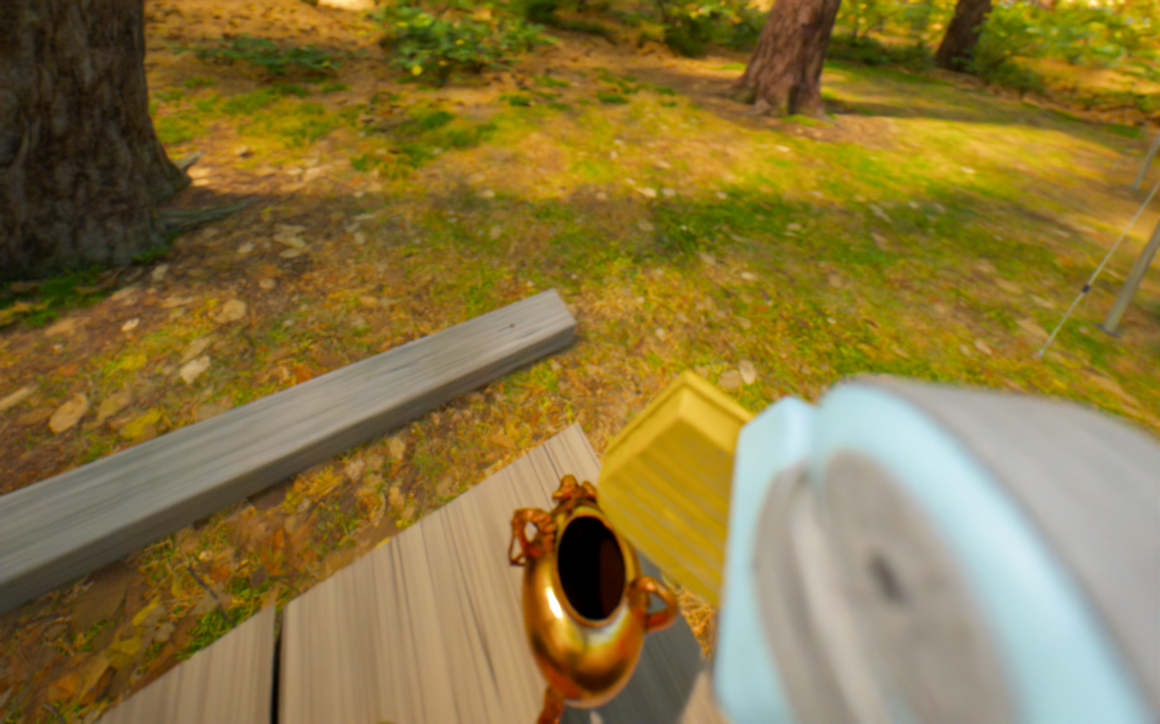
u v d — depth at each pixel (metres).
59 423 0.832
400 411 0.907
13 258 1.094
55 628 0.600
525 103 3.050
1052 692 0.062
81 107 1.137
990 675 0.066
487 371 1.022
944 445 0.086
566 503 0.310
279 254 1.339
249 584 0.665
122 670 0.574
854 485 0.094
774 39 3.863
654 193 2.059
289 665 0.273
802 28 3.712
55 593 0.630
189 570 0.670
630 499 0.225
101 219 1.190
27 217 1.097
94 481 0.711
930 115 4.578
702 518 0.200
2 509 0.664
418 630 0.294
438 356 1.015
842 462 0.096
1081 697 0.061
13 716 0.532
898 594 0.078
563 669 0.243
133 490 0.707
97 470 0.725
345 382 0.925
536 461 0.404
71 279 1.142
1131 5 20.533
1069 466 0.084
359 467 0.831
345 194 1.699
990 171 3.070
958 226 2.171
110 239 1.200
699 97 3.948
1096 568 0.069
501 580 0.324
